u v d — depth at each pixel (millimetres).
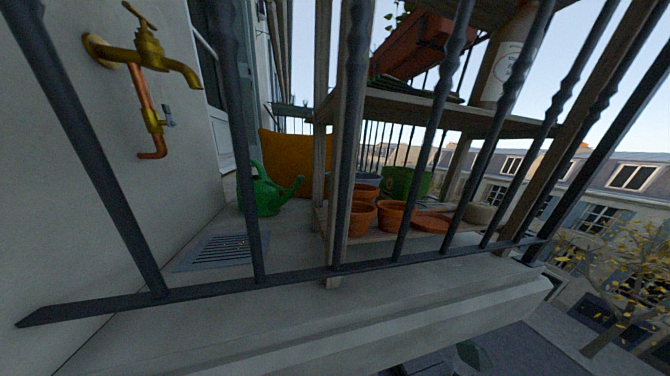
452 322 388
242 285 247
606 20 232
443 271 435
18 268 184
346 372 342
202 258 416
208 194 608
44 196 205
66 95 130
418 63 725
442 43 583
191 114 519
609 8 228
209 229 556
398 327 340
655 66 311
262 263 244
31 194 195
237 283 249
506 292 441
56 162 216
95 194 258
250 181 192
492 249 393
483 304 409
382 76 267
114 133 289
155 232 368
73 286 229
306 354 286
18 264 184
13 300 180
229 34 137
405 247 531
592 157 380
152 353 232
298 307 312
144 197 344
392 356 373
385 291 361
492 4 402
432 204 633
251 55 1594
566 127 382
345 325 323
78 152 143
